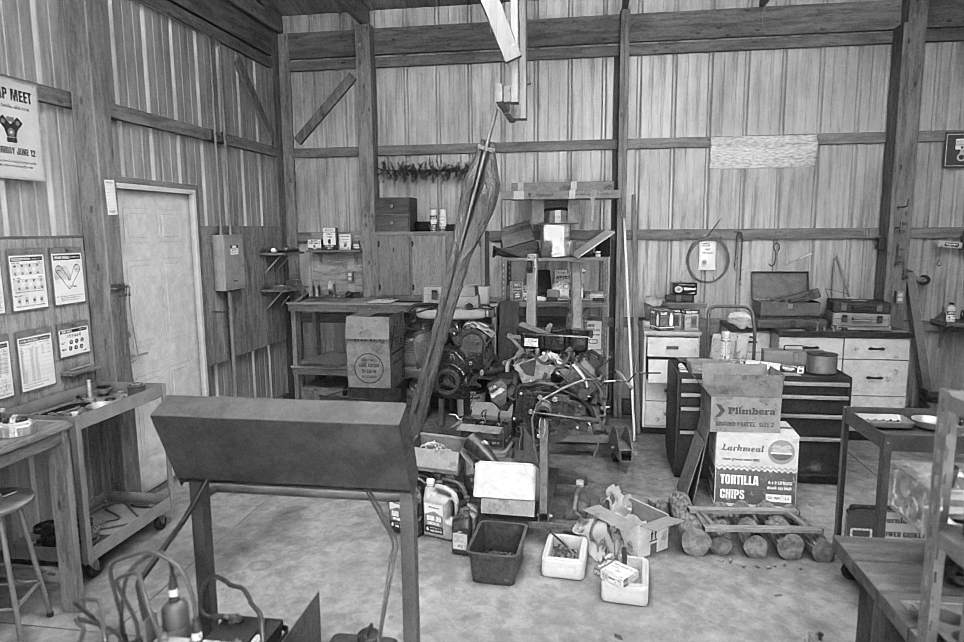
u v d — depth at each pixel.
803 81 5.577
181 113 4.769
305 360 6.209
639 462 4.889
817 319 5.363
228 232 5.321
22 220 3.422
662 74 5.743
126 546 3.644
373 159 6.059
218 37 5.169
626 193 5.923
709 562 3.418
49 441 2.821
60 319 3.610
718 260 5.881
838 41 5.461
